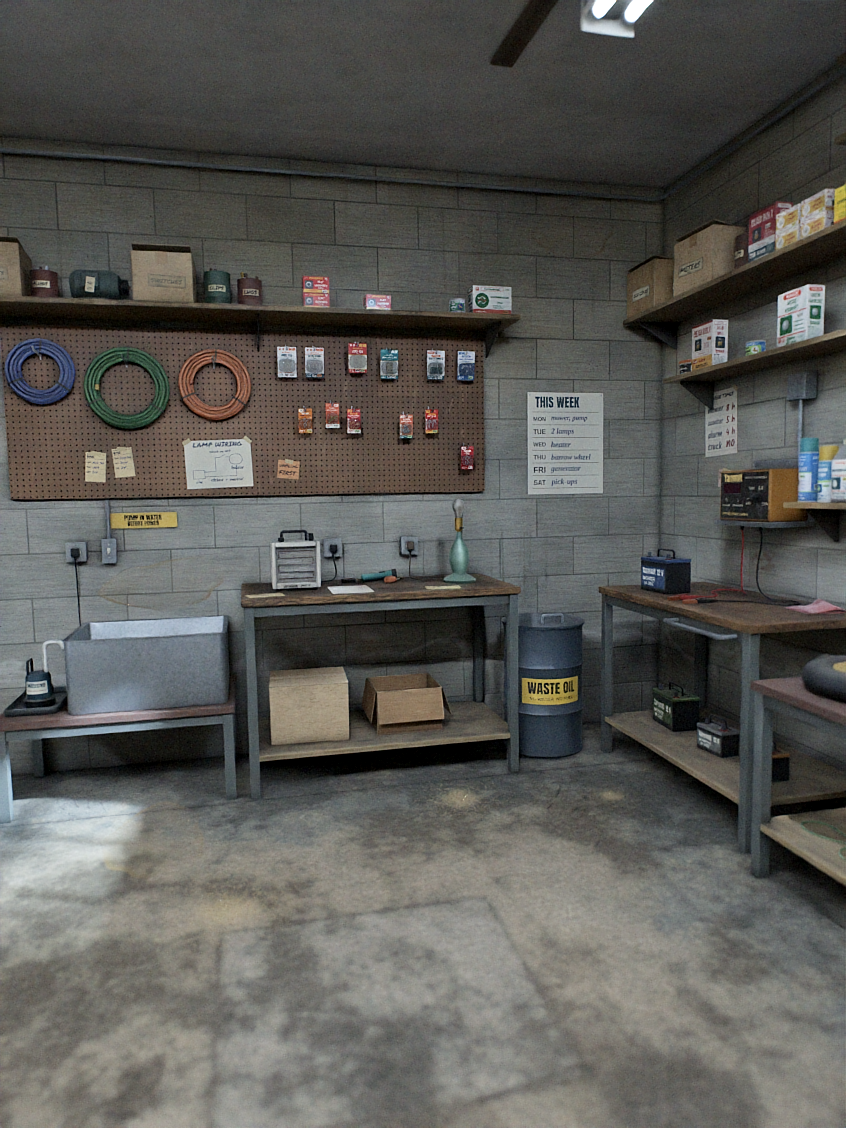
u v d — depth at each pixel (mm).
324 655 3729
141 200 3367
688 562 3289
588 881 2432
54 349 3287
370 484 3682
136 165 3350
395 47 2627
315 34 2545
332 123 3159
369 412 3651
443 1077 1630
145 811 3033
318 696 3277
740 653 3448
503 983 1937
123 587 3492
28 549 3388
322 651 3725
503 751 3656
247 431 3532
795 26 2547
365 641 3769
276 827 2867
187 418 3468
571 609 4003
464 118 3137
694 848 2642
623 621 4077
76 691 2990
